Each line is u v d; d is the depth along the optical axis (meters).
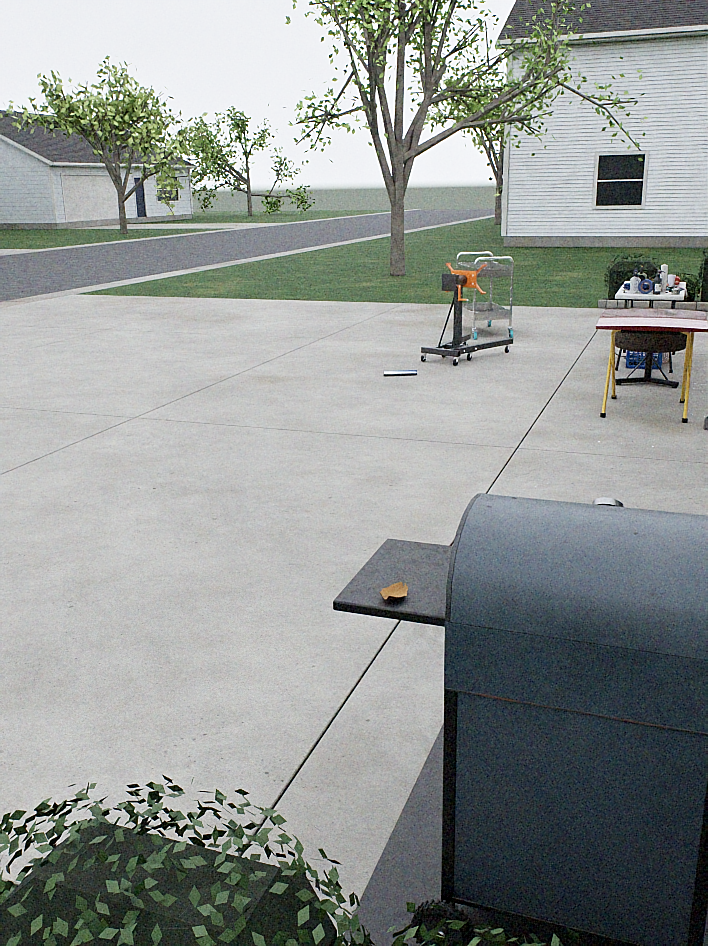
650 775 1.850
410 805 2.658
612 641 1.789
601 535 1.861
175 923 1.508
